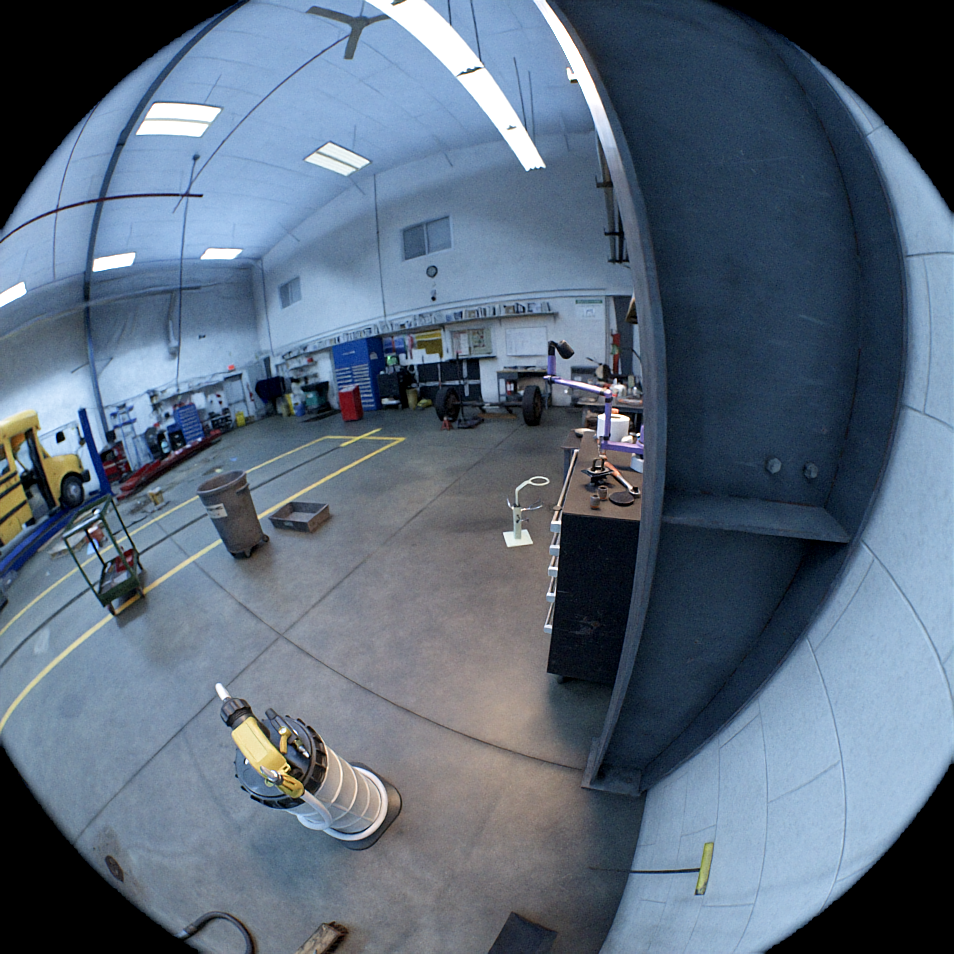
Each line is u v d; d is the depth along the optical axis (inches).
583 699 47.29
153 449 268.32
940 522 3.75
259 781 17.38
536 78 96.73
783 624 14.60
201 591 74.99
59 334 122.16
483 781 35.43
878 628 6.67
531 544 93.56
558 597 39.13
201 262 270.94
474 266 259.56
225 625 63.59
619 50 5.09
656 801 25.06
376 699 49.57
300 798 17.90
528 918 14.77
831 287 7.79
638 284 13.00
